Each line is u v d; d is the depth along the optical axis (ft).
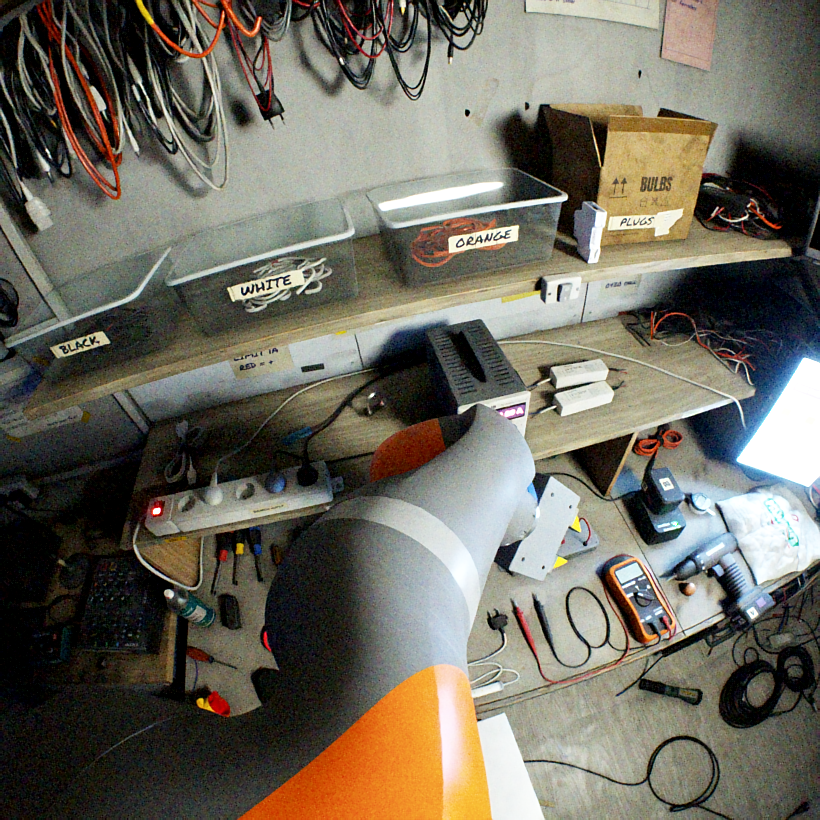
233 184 2.139
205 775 0.294
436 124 2.100
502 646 2.600
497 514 1.006
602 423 2.588
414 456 1.306
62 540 3.696
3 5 0.945
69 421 3.078
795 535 2.445
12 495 3.273
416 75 1.880
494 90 1.986
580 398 2.638
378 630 0.520
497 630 2.684
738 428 3.124
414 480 0.965
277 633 0.632
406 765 0.333
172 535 2.452
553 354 3.129
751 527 2.630
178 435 3.064
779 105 2.021
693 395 2.624
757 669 3.738
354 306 1.919
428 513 0.859
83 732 0.324
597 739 3.808
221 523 2.459
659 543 2.885
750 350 2.725
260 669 2.686
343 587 0.612
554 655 2.491
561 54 1.844
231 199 2.200
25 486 3.368
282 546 3.397
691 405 2.565
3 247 1.959
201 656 2.711
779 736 3.122
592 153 1.731
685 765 3.311
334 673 0.449
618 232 2.007
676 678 4.053
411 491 0.921
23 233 1.951
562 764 3.689
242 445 2.924
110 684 2.683
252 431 3.011
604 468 3.164
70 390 1.858
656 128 1.577
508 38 1.766
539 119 2.137
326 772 0.313
